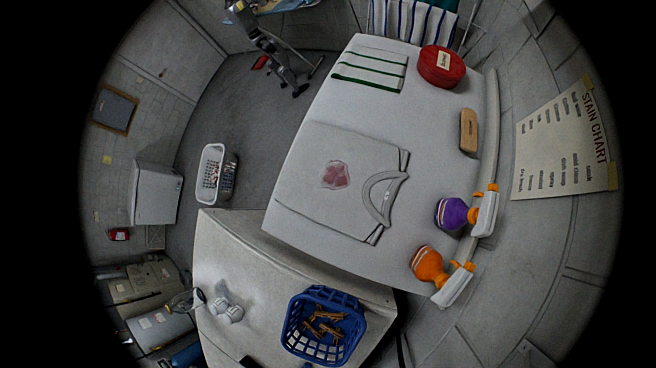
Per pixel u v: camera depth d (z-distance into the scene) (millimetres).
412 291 424
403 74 485
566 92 85
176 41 758
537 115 198
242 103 1595
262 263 394
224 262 408
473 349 169
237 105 1604
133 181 792
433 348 279
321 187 471
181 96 1392
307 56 1561
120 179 706
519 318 119
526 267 166
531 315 98
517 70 255
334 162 474
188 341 894
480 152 438
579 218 75
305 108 1480
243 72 1670
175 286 1289
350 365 335
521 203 238
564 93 92
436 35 456
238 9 434
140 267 865
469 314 249
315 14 1016
